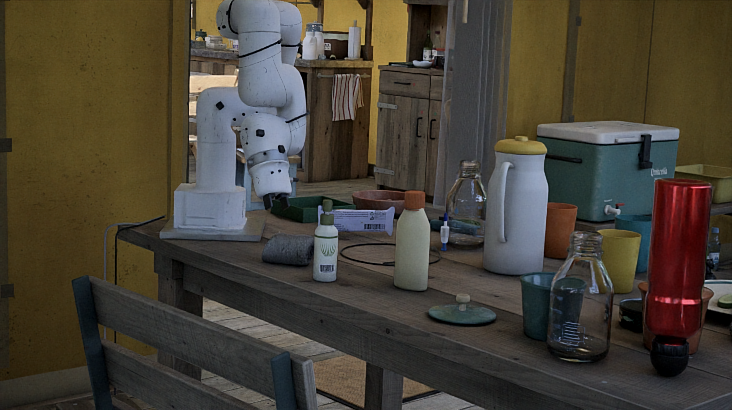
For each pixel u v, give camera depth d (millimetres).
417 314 1698
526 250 1974
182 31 3445
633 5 4952
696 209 1391
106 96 3304
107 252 3391
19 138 3144
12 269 3191
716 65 5473
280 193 2029
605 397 1374
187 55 3486
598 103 4897
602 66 4875
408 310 1719
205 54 8757
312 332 1927
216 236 2174
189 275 2222
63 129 3228
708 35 5385
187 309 2265
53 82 3185
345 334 1858
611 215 4295
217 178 2214
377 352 1799
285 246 1977
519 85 4529
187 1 3456
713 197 4860
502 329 1636
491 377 1610
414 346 1634
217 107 2188
